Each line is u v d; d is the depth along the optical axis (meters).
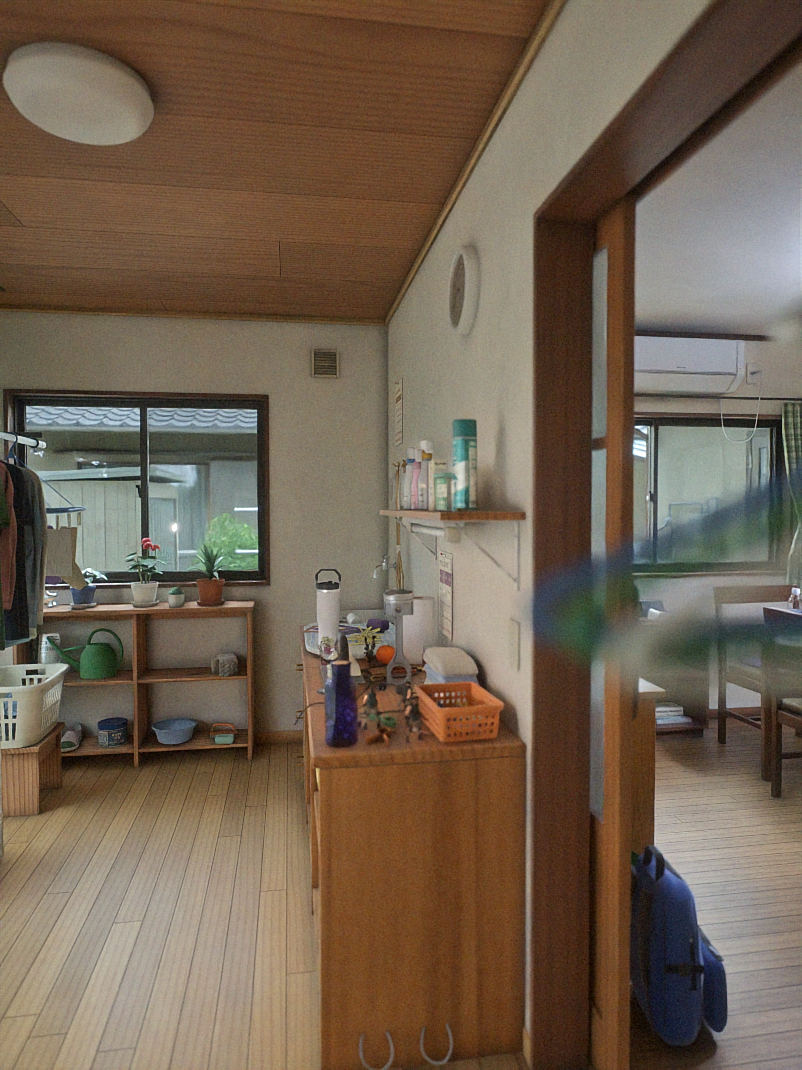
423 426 2.955
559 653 1.624
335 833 1.623
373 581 4.021
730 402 4.345
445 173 2.220
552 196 1.485
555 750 1.629
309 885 2.469
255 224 2.620
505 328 1.837
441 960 1.673
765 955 2.080
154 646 3.838
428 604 2.549
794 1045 1.733
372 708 1.799
